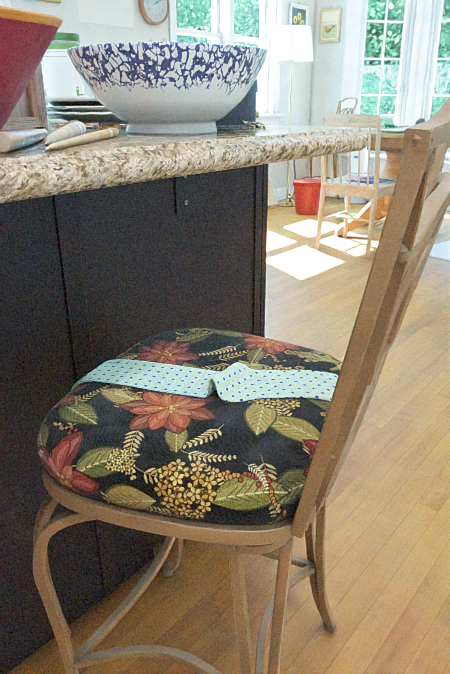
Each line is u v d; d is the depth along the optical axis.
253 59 0.801
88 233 0.896
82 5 3.475
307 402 0.692
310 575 1.010
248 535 0.578
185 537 0.590
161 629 1.088
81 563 1.077
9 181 0.517
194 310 1.149
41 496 0.958
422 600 1.149
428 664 1.016
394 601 1.148
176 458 0.592
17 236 0.801
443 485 1.494
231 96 0.827
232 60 0.770
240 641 0.681
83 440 0.623
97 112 1.150
